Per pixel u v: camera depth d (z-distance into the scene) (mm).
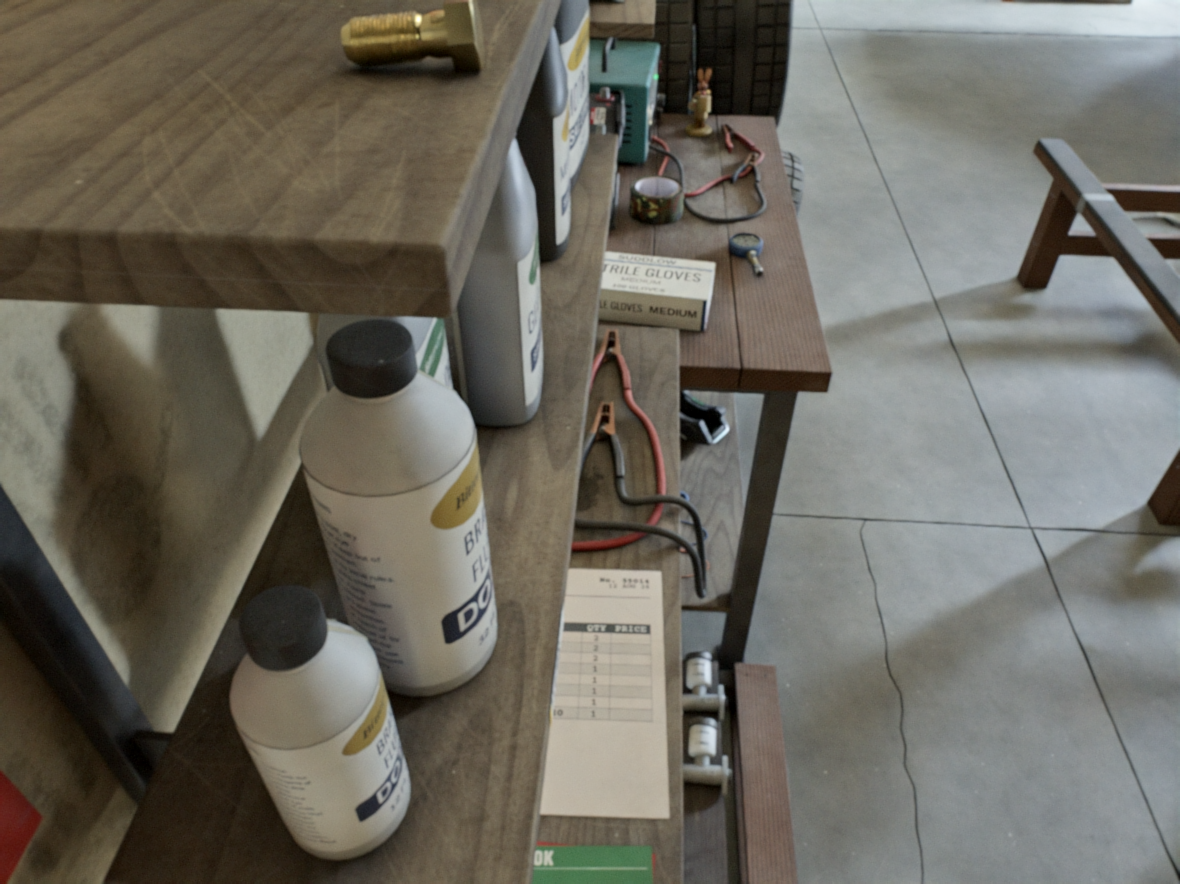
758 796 1681
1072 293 3296
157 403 547
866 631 2122
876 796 1808
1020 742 1902
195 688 512
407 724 495
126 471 517
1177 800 1805
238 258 186
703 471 2226
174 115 234
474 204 210
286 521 613
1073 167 3057
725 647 1993
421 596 447
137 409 525
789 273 1649
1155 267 2539
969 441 2653
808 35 5664
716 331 1502
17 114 234
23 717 438
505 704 505
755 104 2307
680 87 2268
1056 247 3200
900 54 5386
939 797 1808
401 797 442
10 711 429
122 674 523
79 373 469
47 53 271
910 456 2600
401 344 389
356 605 460
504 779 471
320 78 256
